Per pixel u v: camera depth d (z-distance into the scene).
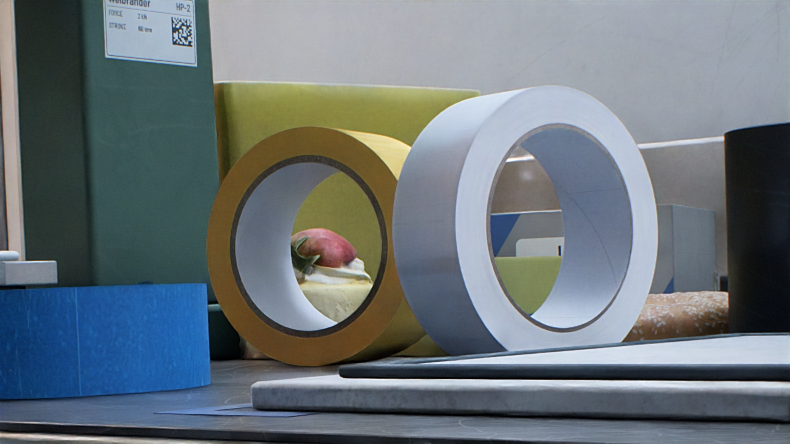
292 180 0.779
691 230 1.006
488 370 0.428
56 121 0.914
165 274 0.943
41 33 0.917
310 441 0.380
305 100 1.019
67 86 0.905
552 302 0.668
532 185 1.194
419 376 0.445
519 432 0.357
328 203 1.042
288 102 1.014
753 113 1.111
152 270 0.935
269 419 0.426
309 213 1.038
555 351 0.530
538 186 1.190
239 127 1.003
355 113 1.034
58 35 0.907
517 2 1.234
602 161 0.642
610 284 0.649
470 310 0.603
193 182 0.956
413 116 1.052
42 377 0.567
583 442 0.329
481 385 0.410
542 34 1.222
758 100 1.107
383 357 0.788
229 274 0.774
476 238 0.599
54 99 0.914
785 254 0.705
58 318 0.565
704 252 1.037
